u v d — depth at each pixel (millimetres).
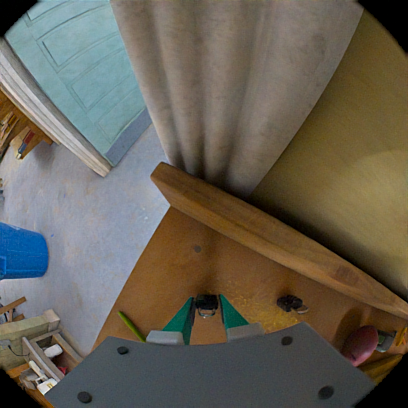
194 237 184
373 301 82
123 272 981
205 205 107
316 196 96
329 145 56
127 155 1281
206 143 98
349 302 133
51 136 1264
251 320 147
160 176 115
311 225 137
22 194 1279
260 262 170
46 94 395
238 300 158
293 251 94
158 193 1152
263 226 101
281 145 62
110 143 1053
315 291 150
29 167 1423
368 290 71
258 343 51
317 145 62
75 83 503
